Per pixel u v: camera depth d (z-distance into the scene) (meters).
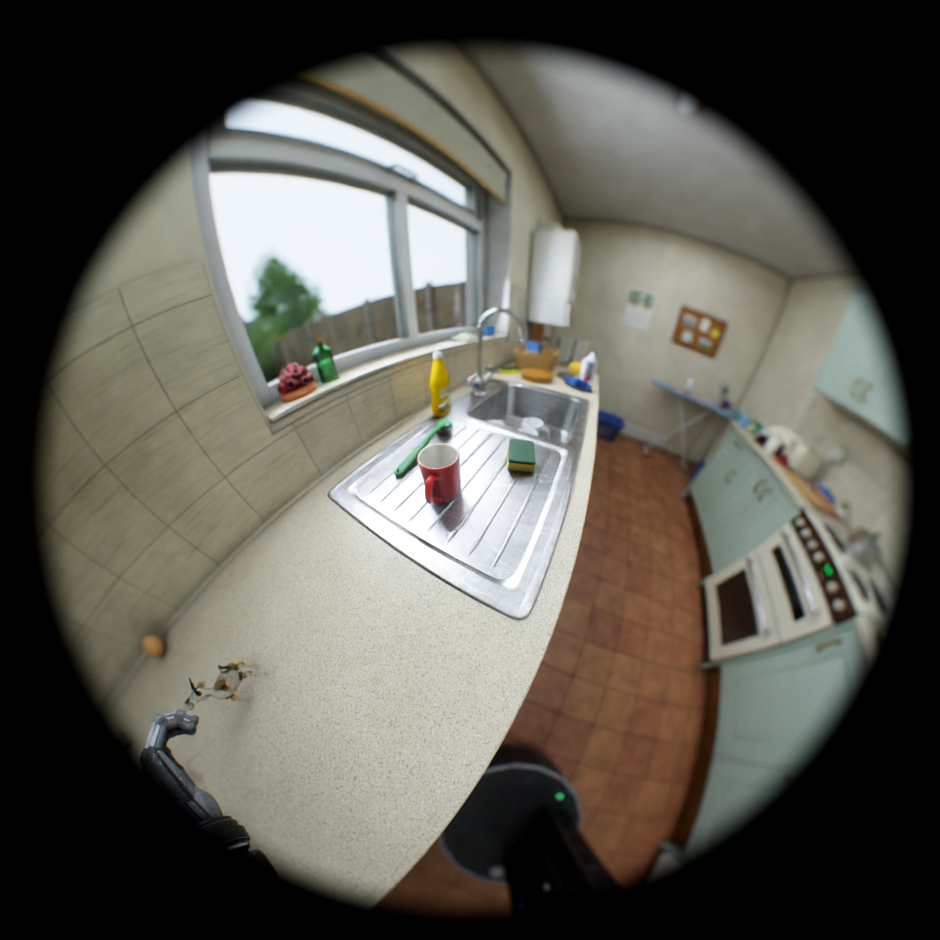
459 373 0.848
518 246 0.800
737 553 0.690
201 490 0.212
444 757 0.123
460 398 0.796
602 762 0.379
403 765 0.111
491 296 0.990
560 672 0.744
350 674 0.186
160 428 0.127
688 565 1.048
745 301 0.698
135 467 0.098
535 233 0.831
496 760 0.391
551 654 0.816
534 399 0.938
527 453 0.479
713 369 1.287
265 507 0.344
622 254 1.151
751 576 0.499
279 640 0.197
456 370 0.821
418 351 0.658
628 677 0.657
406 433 0.604
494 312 0.583
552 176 0.598
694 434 1.792
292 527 0.355
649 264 1.077
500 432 0.612
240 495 0.287
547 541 0.340
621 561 1.161
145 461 0.112
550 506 0.397
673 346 1.441
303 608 0.242
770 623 0.309
